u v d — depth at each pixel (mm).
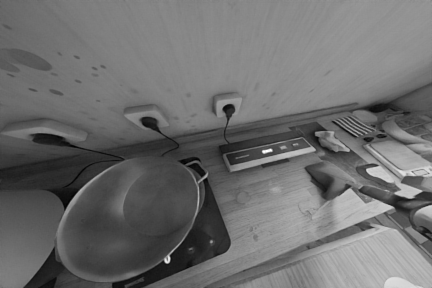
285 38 194
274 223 325
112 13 124
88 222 209
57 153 348
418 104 640
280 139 432
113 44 147
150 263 158
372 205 356
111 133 321
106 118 264
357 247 382
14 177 390
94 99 212
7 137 245
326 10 170
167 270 230
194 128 415
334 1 162
